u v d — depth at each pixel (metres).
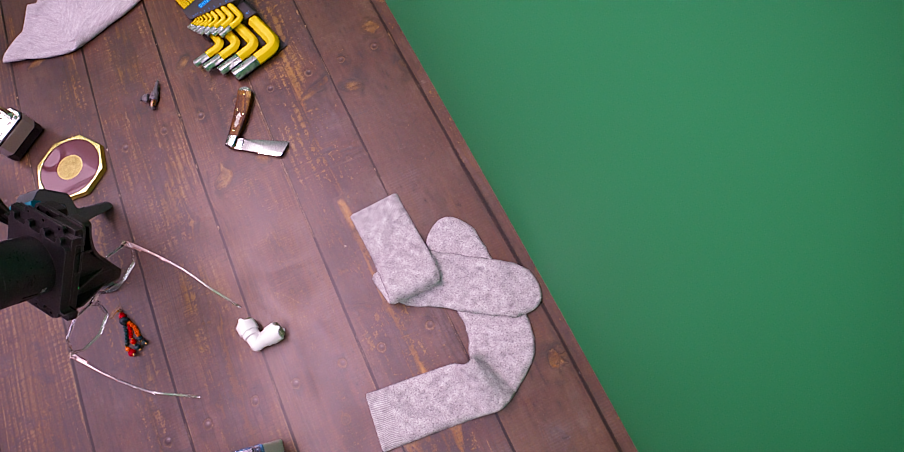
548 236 0.539
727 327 0.293
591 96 0.327
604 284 0.448
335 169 0.692
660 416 0.455
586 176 0.387
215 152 0.706
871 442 0.219
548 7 0.328
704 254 0.284
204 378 0.607
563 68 0.346
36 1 0.809
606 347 0.516
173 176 0.696
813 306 0.220
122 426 0.590
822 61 0.167
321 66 0.747
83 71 0.759
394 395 0.588
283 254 0.655
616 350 0.492
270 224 0.669
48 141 0.721
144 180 0.695
